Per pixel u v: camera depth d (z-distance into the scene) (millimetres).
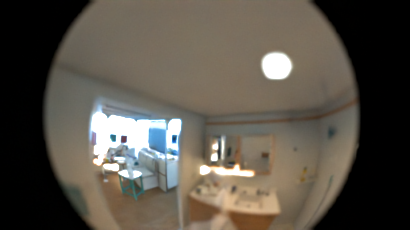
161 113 838
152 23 156
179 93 682
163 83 528
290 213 395
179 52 293
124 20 109
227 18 151
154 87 577
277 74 339
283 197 630
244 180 1052
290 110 886
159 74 431
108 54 211
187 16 152
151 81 496
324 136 446
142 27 160
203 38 231
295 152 758
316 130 607
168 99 820
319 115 589
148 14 122
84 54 124
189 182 1078
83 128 250
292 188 606
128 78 431
